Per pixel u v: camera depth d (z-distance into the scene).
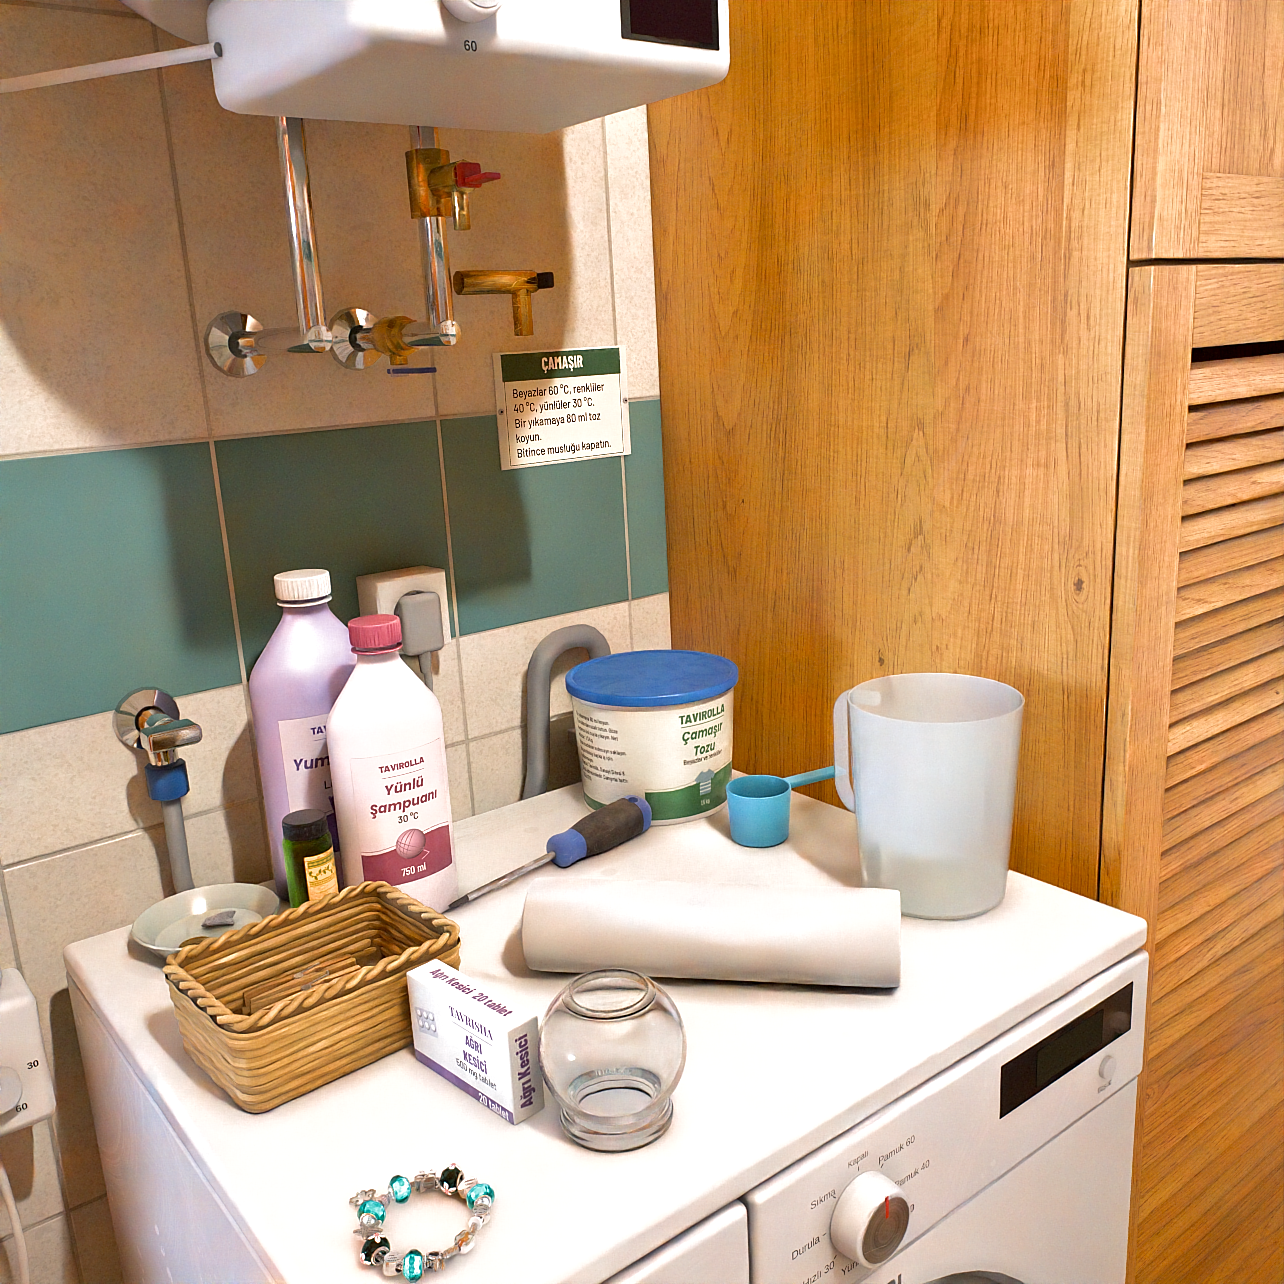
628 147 1.138
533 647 1.166
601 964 0.783
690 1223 0.601
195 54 0.690
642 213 1.160
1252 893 1.052
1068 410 0.854
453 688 1.118
